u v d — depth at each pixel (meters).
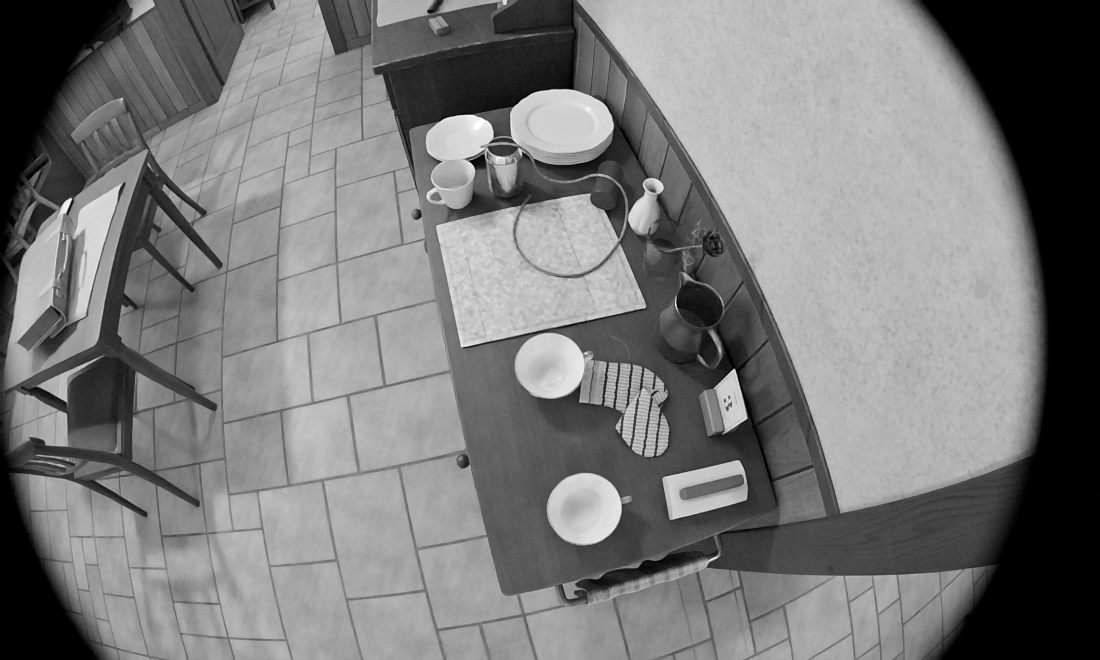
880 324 0.397
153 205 1.534
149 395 1.645
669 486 0.660
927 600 1.161
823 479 0.536
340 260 1.846
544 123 0.936
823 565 0.530
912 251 0.325
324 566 1.394
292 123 2.230
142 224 1.445
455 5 1.111
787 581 1.305
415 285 1.784
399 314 1.740
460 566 1.396
